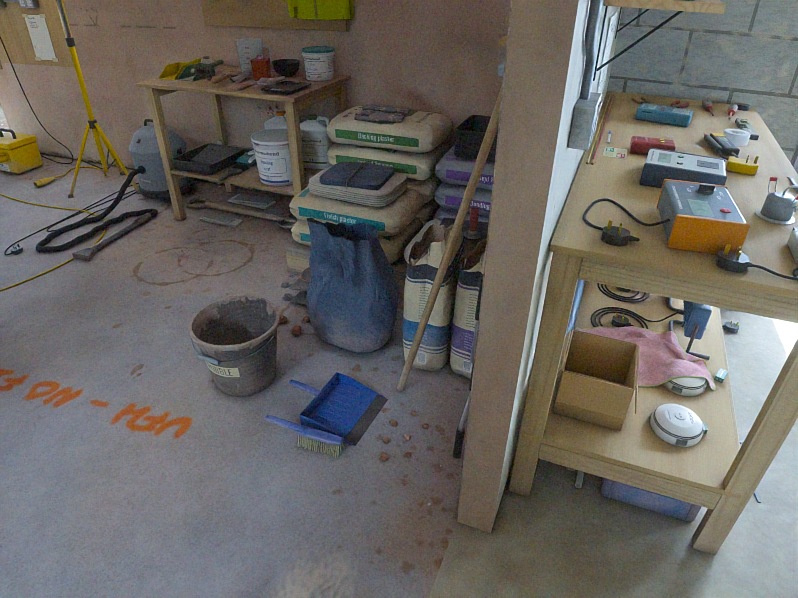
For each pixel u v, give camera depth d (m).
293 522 1.517
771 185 1.441
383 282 1.998
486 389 1.223
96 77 3.621
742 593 1.335
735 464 1.271
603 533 1.489
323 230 1.936
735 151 1.635
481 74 2.647
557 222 1.268
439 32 2.620
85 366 2.075
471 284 1.817
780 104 2.222
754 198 1.360
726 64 2.227
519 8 0.804
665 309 1.976
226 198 3.482
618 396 1.399
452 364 2.039
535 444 1.471
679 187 1.213
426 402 1.928
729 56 2.208
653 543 1.461
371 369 2.077
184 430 1.804
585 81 1.064
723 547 1.446
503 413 1.241
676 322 1.893
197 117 3.462
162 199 3.470
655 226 1.210
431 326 1.942
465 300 1.857
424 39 2.665
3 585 1.336
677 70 2.312
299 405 1.911
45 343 2.194
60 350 2.156
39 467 1.660
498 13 2.474
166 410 1.882
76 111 3.863
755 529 1.490
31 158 3.913
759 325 2.330
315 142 2.939
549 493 1.603
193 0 3.040
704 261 1.075
